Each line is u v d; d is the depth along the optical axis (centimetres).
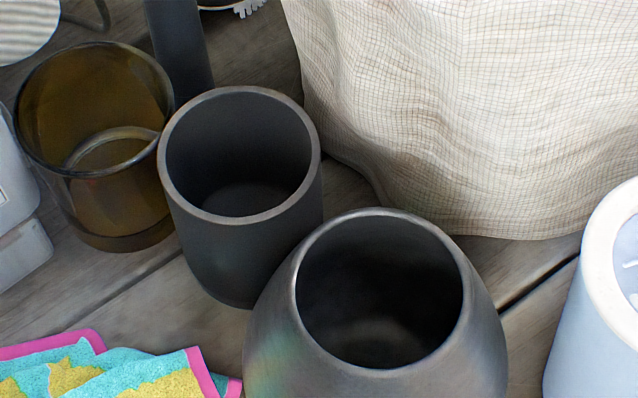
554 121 48.1
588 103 47.8
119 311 60.7
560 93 46.8
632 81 47.1
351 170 64.8
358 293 58.7
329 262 56.6
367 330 59.1
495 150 49.8
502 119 47.4
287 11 55.7
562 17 42.3
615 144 53.4
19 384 54.7
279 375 46.9
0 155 52.3
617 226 44.0
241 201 61.5
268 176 61.5
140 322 60.4
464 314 44.6
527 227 58.1
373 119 52.5
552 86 46.1
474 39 43.1
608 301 42.3
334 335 58.9
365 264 57.5
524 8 41.8
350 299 58.8
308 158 55.4
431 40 44.5
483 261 61.8
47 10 58.8
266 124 56.5
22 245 59.0
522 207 55.0
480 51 43.9
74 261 62.3
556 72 45.2
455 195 55.1
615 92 47.5
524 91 45.9
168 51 61.0
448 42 44.0
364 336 59.0
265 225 51.1
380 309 59.0
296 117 53.8
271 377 47.7
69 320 60.8
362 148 57.8
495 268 61.5
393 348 58.7
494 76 45.1
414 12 43.8
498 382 49.6
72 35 70.1
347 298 58.7
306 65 57.9
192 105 53.8
